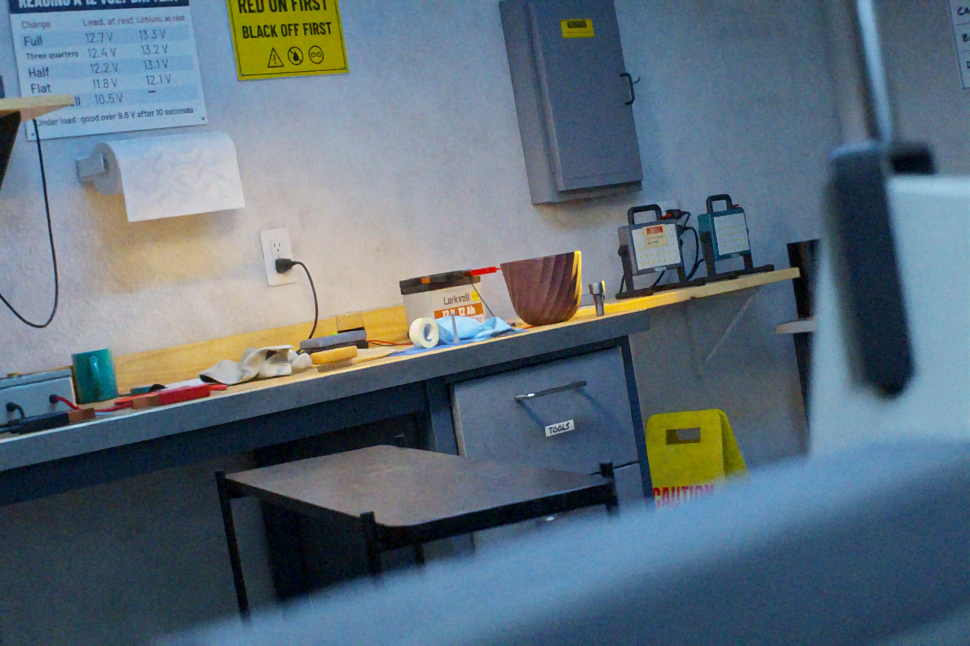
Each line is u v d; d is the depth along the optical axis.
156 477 3.413
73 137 3.356
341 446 3.387
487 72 4.103
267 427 2.884
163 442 2.749
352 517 1.799
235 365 3.103
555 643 0.284
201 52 3.573
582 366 3.344
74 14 3.374
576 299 3.413
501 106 4.123
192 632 3.434
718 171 4.630
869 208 0.554
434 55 3.998
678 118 4.542
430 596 0.298
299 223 3.702
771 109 4.809
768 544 0.317
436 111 3.986
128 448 2.706
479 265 4.032
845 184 0.556
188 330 3.494
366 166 3.836
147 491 3.397
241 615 2.363
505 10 4.132
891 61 4.865
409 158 3.921
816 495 0.335
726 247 4.312
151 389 3.267
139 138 3.346
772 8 4.858
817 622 0.322
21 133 3.281
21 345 3.243
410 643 0.271
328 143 3.772
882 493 0.338
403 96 3.925
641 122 4.445
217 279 3.552
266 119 3.668
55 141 3.329
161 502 3.416
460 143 4.027
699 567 0.306
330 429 2.970
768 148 4.783
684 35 4.591
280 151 3.685
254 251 3.619
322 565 3.488
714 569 0.308
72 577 3.268
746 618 0.311
